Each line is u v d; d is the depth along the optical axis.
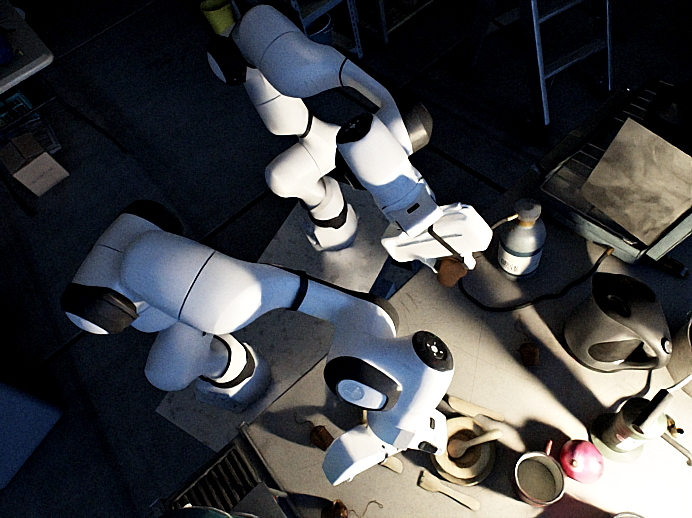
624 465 0.869
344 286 1.358
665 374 0.939
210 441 1.187
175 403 1.267
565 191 1.168
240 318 0.620
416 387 0.615
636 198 0.940
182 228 0.731
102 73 3.644
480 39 2.422
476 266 1.167
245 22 0.838
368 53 3.029
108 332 0.654
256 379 1.193
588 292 1.068
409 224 0.687
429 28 3.037
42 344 2.267
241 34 0.854
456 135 2.450
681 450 0.725
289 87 0.827
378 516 0.909
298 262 1.442
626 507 0.833
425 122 0.759
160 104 3.222
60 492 1.834
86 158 3.054
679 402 0.906
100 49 3.880
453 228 0.725
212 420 1.217
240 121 2.919
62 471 1.881
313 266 1.422
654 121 1.149
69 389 2.090
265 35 0.814
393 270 1.895
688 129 1.101
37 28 4.401
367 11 3.031
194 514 0.632
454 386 1.015
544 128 2.278
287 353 1.278
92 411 2.003
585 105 2.372
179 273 0.589
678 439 0.873
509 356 1.026
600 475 0.826
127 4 4.265
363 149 0.671
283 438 1.033
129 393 2.013
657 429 0.739
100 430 1.945
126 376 2.064
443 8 3.131
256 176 2.606
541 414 0.947
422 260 0.838
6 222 2.860
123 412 1.969
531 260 1.035
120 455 1.866
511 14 2.454
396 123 0.753
